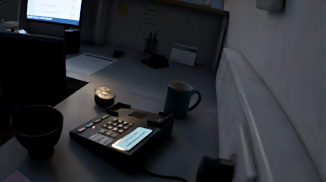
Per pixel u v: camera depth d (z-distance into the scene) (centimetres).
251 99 25.4
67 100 63.8
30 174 33.6
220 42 118.6
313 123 16.2
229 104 34.4
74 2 112.9
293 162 14.0
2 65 75.2
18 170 33.3
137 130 48.5
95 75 87.3
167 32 136.9
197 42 135.1
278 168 13.2
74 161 40.9
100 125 50.5
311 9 19.4
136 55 127.4
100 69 94.8
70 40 106.3
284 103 24.3
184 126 62.7
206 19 128.9
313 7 18.8
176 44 128.2
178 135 57.8
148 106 70.5
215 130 63.2
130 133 47.0
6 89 79.4
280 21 30.4
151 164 45.3
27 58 71.6
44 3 119.4
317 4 17.8
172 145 53.1
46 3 118.9
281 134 18.1
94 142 43.1
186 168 45.8
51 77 73.1
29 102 78.2
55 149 42.6
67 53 109.9
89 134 46.0
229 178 17.9
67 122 53.2
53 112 43.1
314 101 16.9
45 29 154.5
